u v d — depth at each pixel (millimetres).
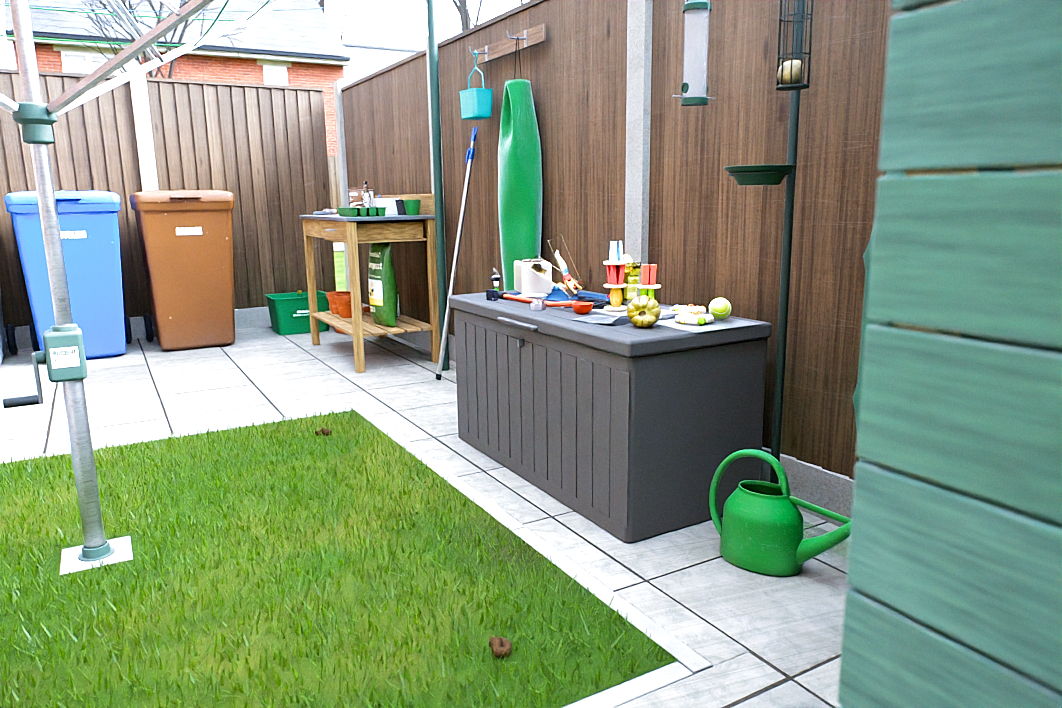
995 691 556
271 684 1508
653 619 1721
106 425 3297
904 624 616
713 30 2407
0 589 1897
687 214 2610
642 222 2778
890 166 581
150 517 2293
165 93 5250
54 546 2132
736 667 1545
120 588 1894
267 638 1667
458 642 1631
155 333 5233
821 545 1855
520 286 2882
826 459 2208
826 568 1947
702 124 2490
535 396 2449
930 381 572
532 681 1487
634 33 2689
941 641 589
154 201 4601
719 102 2426
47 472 2723
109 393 3855
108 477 2664
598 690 1476
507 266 3445
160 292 4767
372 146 5340
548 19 3227
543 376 2383
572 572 1942
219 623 1730
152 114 5232
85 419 1995
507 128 3362
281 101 5640
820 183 2119
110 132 5128
